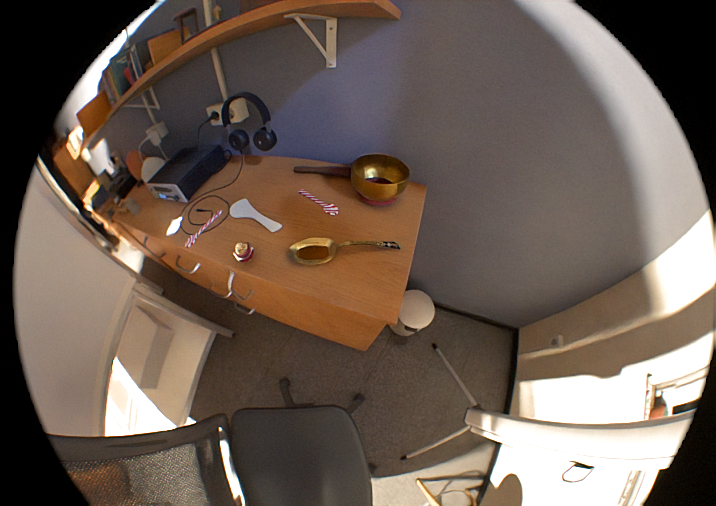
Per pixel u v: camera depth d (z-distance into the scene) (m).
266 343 1.068
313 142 0.493
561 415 0.548
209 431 0.377
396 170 0.468
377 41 0.212
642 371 0.215
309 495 0.421
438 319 1.203
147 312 0.753
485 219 0.557
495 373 1.073
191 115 0.396
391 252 0.421
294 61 0.268
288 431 0.514
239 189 0.483
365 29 0.188
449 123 0.347
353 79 0.306
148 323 0.675
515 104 0.239
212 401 0.880
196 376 0.754
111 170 0.682
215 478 0.286
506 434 0.417
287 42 0.218
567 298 0.694
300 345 1.083
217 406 0.873
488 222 0.562
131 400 0.713
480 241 0.647
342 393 0.994
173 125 0.424
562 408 0.563
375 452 0.865
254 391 0.947
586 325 0.598
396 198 0.471
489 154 0.375
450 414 0.967
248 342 1.058
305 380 1.006
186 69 0.219
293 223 0.437
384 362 1.079
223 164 0.529
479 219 0.566
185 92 0.300
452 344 1.142
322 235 0.427
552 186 0.354
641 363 0.232
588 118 0.155
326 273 0.390
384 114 0.375
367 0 0.076
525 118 0.254
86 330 0.189
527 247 0.574
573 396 0.531
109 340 0.280
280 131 0.470
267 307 0.761
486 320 1.176
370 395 0.999
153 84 0.212
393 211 0.471
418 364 1.084
